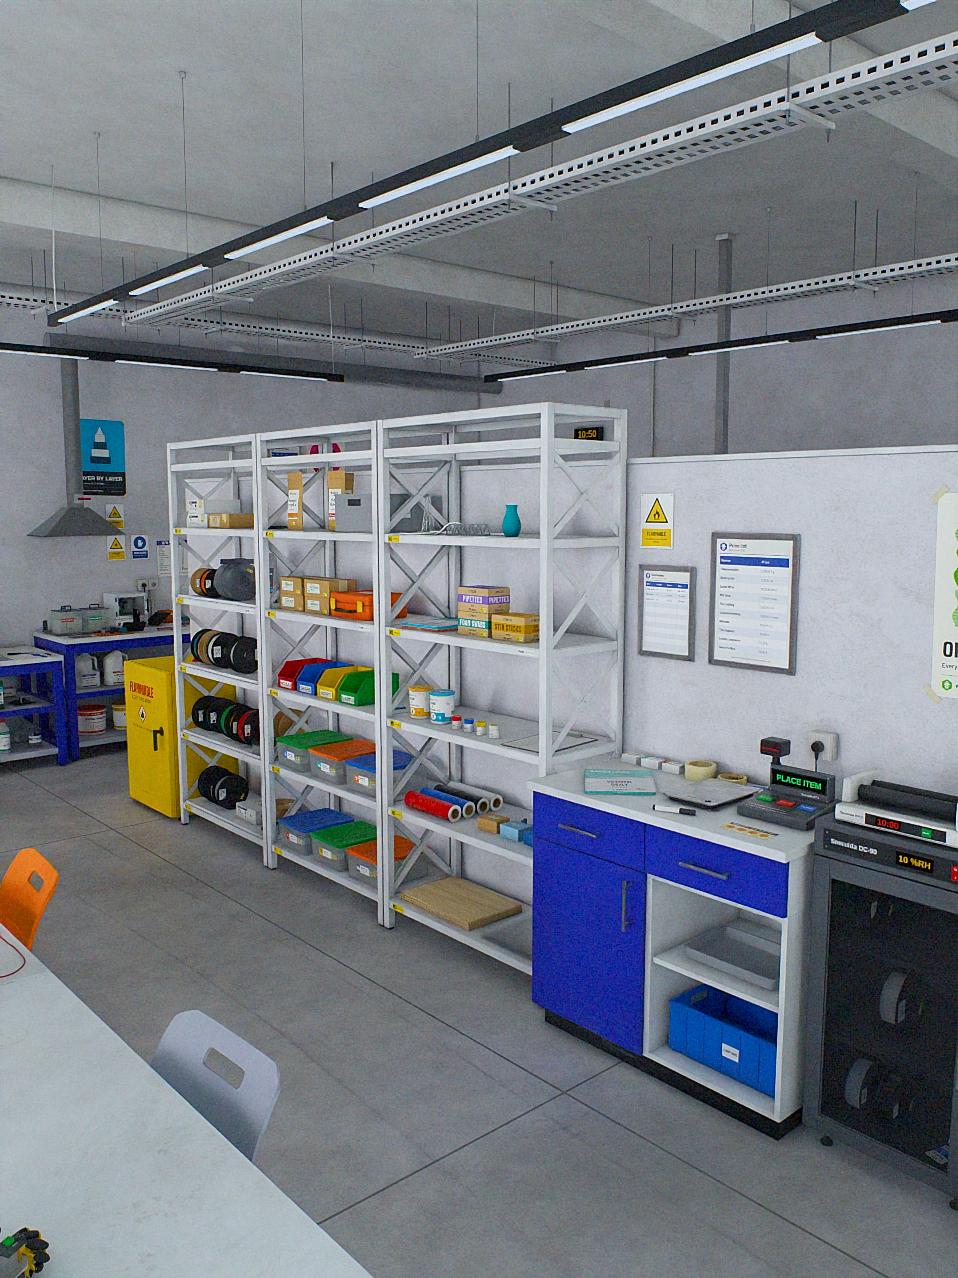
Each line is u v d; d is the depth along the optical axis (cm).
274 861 526.3
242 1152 187.2
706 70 216.0
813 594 331.0
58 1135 178.0
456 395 1049.0
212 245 590.8
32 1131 179.1
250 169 505.5
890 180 523.0
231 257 374.5
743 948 332.3
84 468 806.9
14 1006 224.4
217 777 587.8
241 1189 164.0
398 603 444.7
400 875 455.6
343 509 457.7
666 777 361.0
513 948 399.7
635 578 385.8
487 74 394.5
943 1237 258.6
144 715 620.3
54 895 491.7
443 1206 272.0
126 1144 175.6
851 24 191.6
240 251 365.8
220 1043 204.9
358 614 461.7
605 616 398.6
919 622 305.4
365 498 444.6
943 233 624.9
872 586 315.6
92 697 823.8
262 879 513.3
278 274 547.2
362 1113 314.3
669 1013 336.5
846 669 324.4
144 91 408.7
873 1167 286.9
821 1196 275.0
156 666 614.9
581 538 370.8
